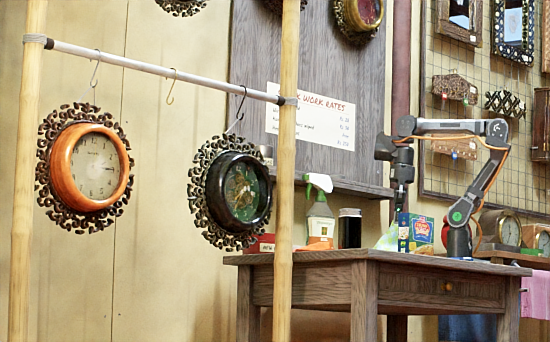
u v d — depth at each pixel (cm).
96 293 306.7
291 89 317.2
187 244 333.3
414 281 326.9
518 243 442.4
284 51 318.6
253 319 332.3
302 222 371.3
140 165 321.7
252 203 305.6
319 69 380.4
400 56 413.6
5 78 288.3
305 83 374.8
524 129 475.7
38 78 252.9
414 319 411.9
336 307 335.8
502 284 359.5
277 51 365.7
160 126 328.3
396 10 415.6
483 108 450.6
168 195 329.0
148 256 321.7
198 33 341.8
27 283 247.2
